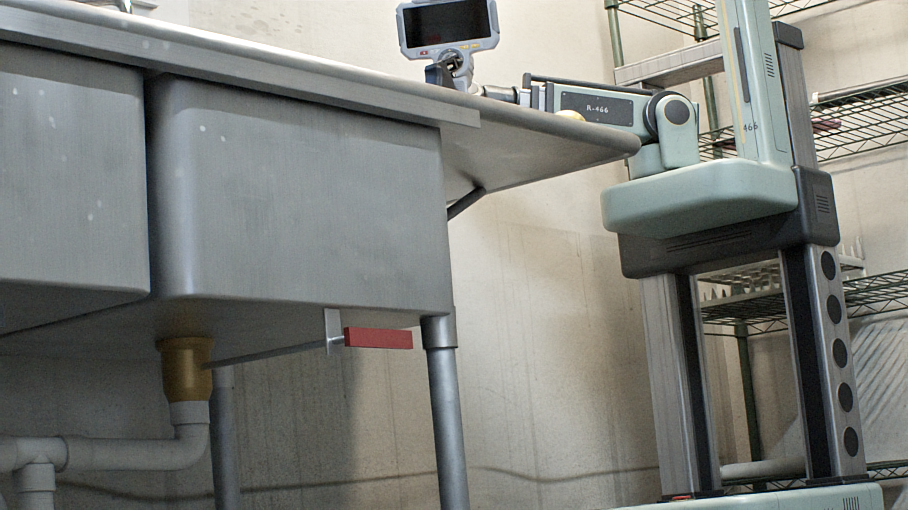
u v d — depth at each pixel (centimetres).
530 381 331.9
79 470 203.3
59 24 171.9
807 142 319.0
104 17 176.6
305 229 201.3
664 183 301.1
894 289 347.4
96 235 175.5
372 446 291.5
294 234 199.6
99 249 175.4
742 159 294.8
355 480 286.0
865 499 299.9
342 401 287.9
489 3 250.3
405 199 217.4
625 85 343.3
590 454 343.0
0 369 233.0
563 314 345.7
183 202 187.5
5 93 169.2
